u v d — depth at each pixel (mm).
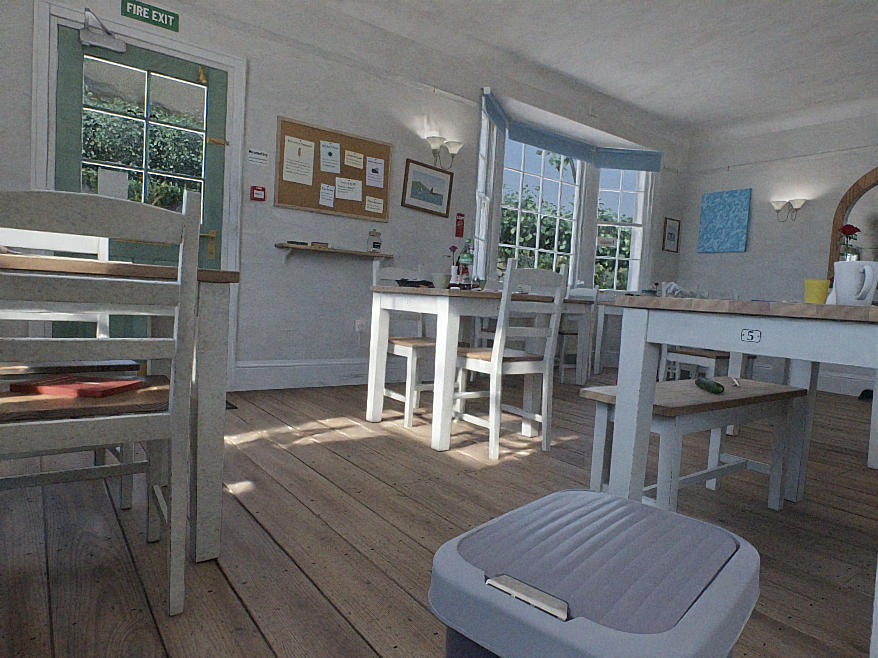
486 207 5371
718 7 3782
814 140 5585
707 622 457
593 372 5863
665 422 1580
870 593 1470
